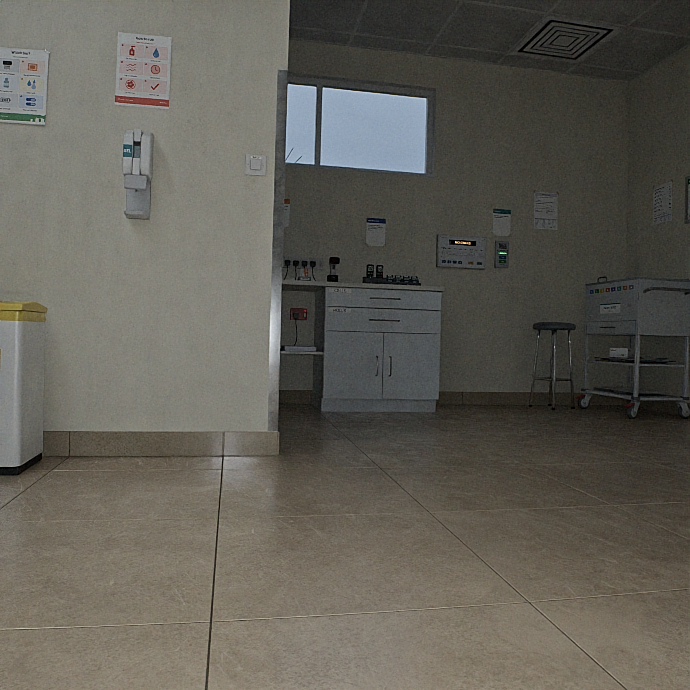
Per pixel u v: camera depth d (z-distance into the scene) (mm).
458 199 4647
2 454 1986
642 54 4417
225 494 1864
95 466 2184
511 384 4753
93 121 2342
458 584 1220
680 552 1426
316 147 4497
